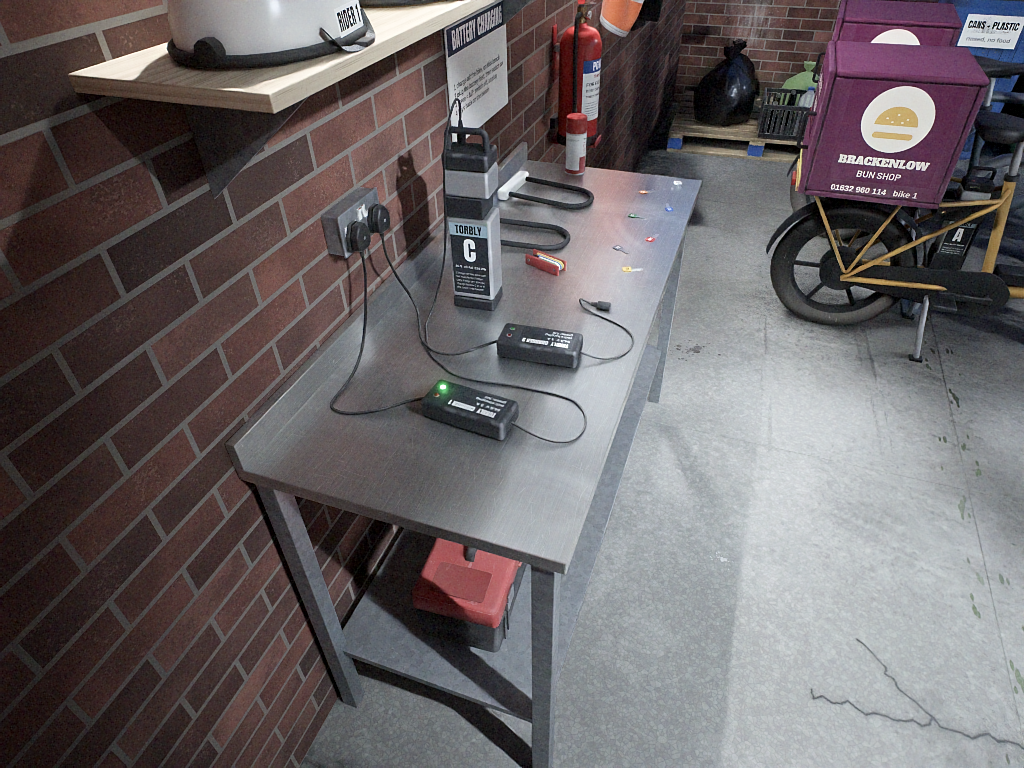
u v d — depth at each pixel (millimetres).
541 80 2248
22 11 677
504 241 1725
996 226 2514
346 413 1236
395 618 1615
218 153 914
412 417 1231
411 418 1229
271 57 723
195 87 683
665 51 4606
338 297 1339
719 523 2142
